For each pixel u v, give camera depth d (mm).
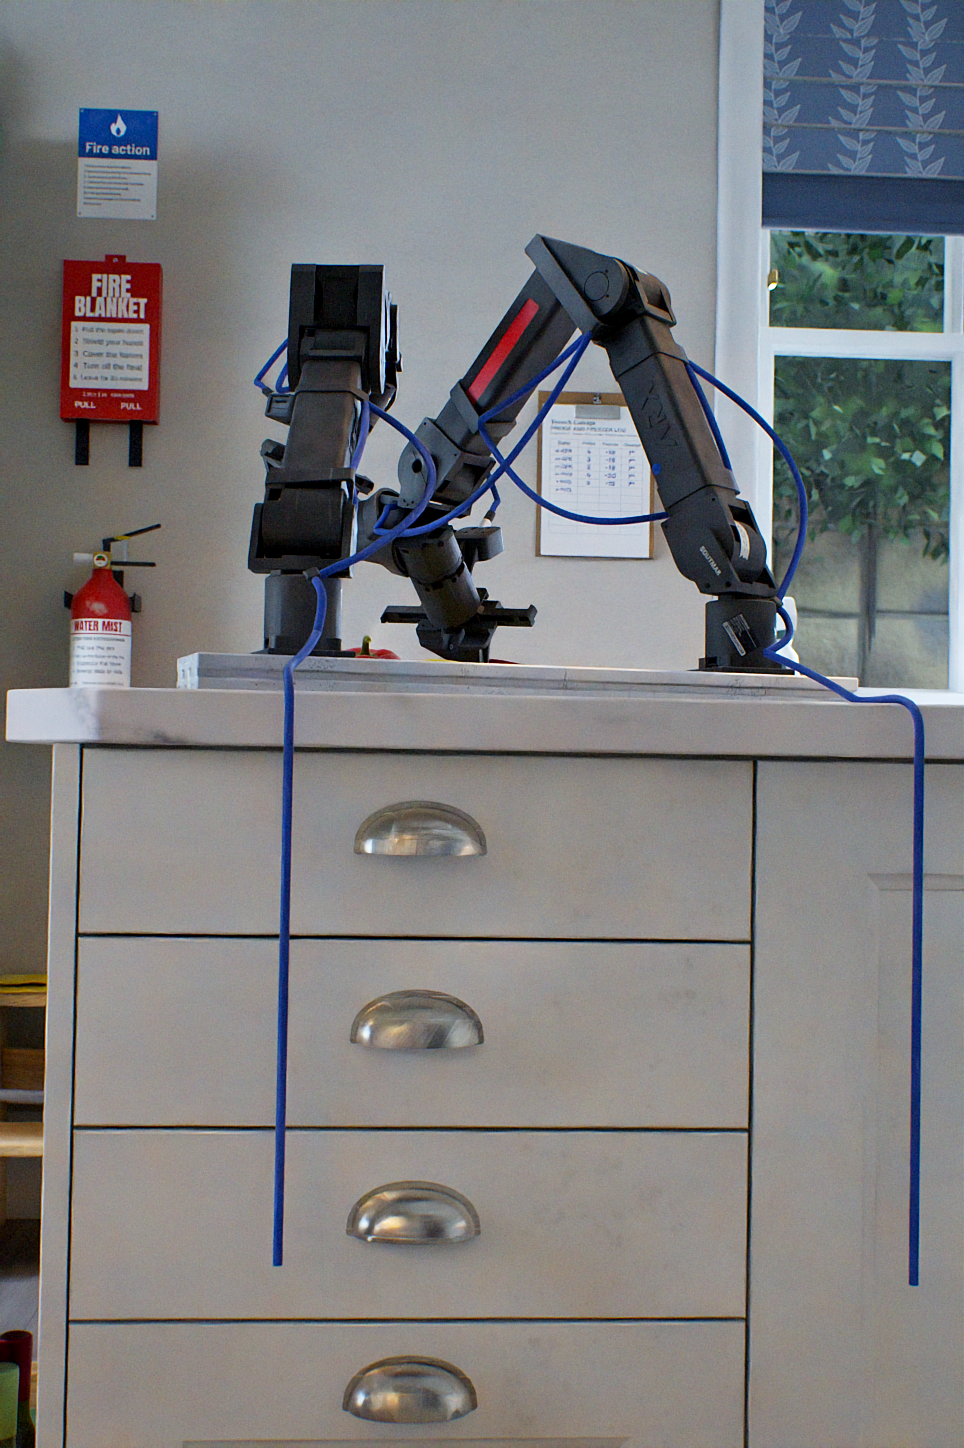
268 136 3330
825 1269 1288
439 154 3351
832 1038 1293
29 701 1289
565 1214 1276
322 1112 1267
